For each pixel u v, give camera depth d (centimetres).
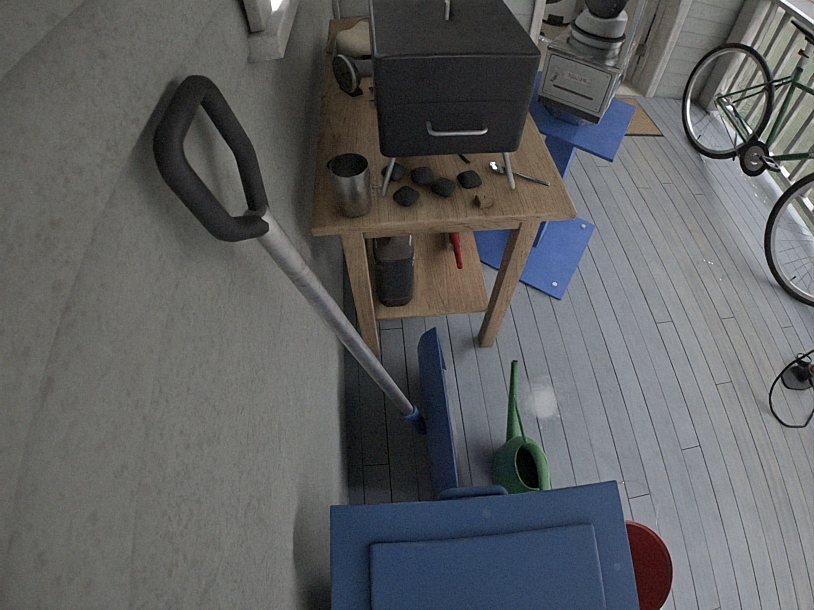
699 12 195.7
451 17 70.0
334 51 115.6
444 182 85.7
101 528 19.4
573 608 49.5
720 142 224.8
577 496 59.9
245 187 42.2
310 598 63.3
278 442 59.3
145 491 25.4
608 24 95.0
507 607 50.2
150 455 26.9
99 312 23.0
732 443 127.6
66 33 19.0
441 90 67.0
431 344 116.2
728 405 135.6
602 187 197.8
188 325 35.2
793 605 93.4
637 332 153.6
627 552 54.6
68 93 19.6
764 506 114.0
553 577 52.1
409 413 104.3
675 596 102.1
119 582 19.4
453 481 95.3
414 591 51.8
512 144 78.1
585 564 52.8
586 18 97.0
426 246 149.0
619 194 195.3
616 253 174.9
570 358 148.4
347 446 132.5
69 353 20.0
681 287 164.9
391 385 86.9
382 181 90.1
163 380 30.3
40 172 17.8
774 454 123.7
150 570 23.5
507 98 69.0
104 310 23.5
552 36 295.3
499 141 77.3
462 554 54.5
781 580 99.1
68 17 18.9
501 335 154.0
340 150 96.3
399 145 76.5
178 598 25.4
